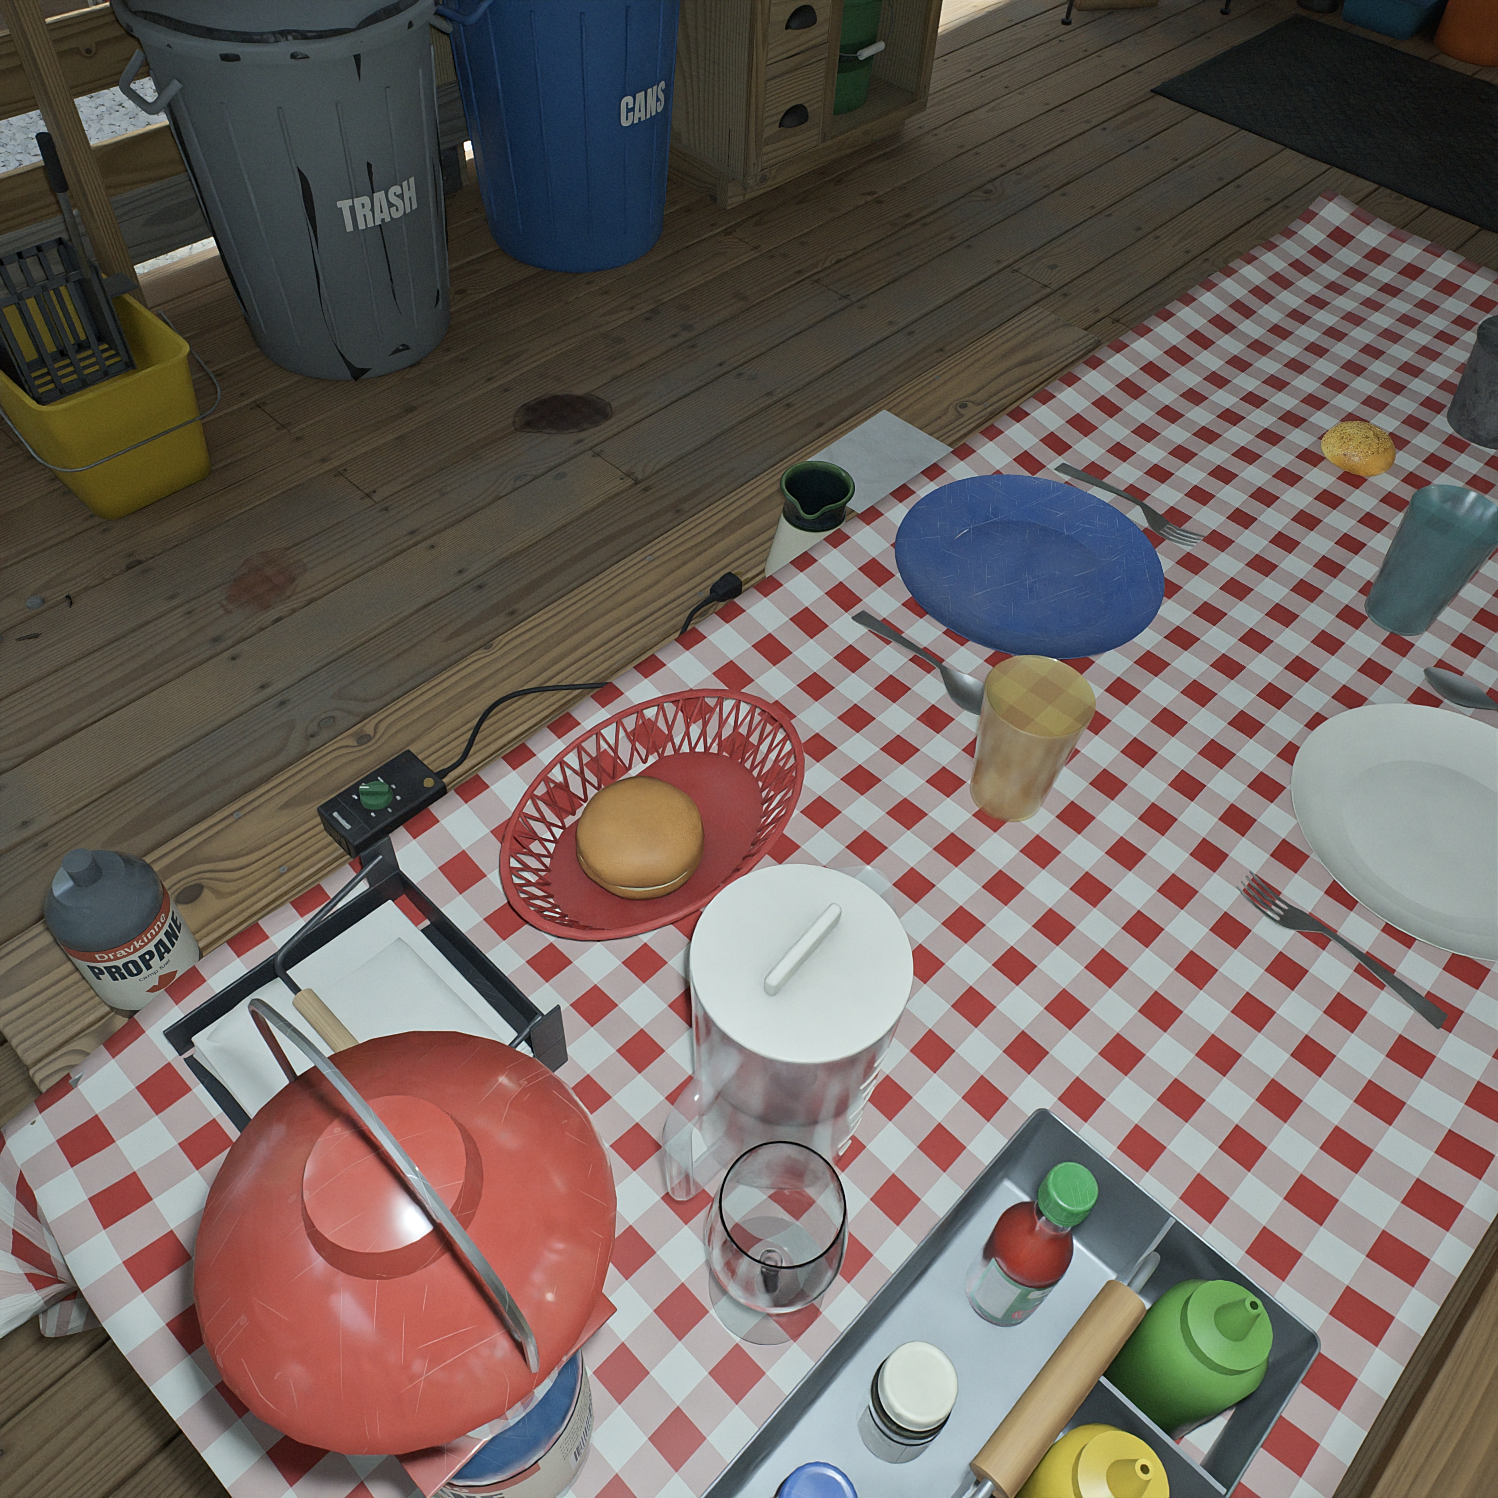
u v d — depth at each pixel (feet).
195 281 9.206
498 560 7.484
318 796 4.553
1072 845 3.324
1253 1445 2.115
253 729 6.573
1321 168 11.269
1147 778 3.482
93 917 3.562
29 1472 4.407
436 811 3.229
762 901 2.320
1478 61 12.888
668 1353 2.485
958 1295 2.575
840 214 10.331
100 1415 4.530
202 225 8.764
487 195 9.337
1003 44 12.653
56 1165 2.628
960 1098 2.856
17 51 7.336
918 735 3.540
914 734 3.541
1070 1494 1.950
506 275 9.469
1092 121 11.639
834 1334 2.523
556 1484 2.185
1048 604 3.891
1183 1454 2.096
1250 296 5.083
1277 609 3.946
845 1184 2.717
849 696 3.620
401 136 7.462
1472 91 12.456
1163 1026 2.998
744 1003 2.186
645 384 8.678
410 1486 2.303
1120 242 10.249
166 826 6.159
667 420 8.432
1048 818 3.377
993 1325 2.542
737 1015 2.172
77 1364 4.661
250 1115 2.656
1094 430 4.471
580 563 7.503
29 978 4.039
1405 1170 2.776
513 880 3.157
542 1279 1.370
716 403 8.581
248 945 2.962
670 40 8.628
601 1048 2.889
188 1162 2.666
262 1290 1.335
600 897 3.134
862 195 10.529
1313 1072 2.940
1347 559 4.115
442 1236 1.314
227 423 8.175
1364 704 3.704
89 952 3.619
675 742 3.463
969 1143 2.790
